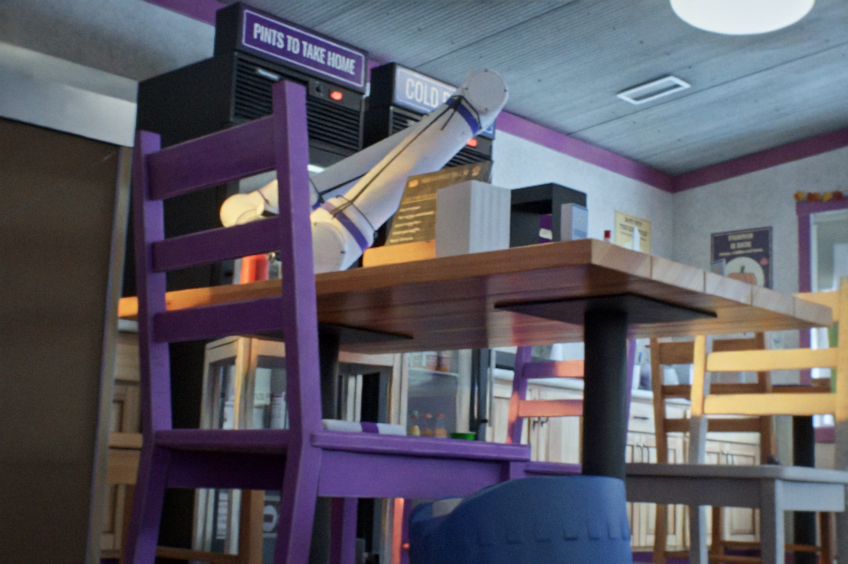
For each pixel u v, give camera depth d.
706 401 2.836
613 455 2.077
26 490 1.511
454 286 1.968
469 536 1.445
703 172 7.789
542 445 5.713
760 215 7.486
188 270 4.415
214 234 1.656
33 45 4.685
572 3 5.474
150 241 1.772
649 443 6.362
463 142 3.168
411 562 1.536
